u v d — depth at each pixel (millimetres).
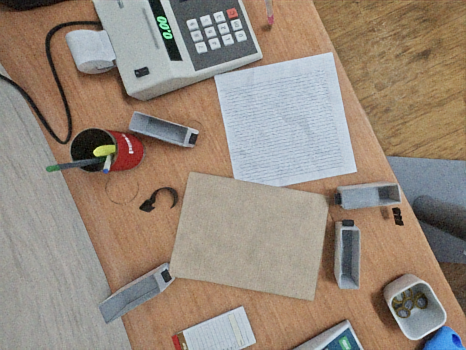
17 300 463
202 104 594
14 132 567
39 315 477
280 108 593
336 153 588
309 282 572
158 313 573
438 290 575
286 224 578
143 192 585
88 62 513
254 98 594
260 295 575
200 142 590
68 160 589
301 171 586
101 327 554
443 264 1343
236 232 577
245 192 581
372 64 1391
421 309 564
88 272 572
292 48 600
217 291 575
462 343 571
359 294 575
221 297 575
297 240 576
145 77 527
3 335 444
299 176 586
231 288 576
